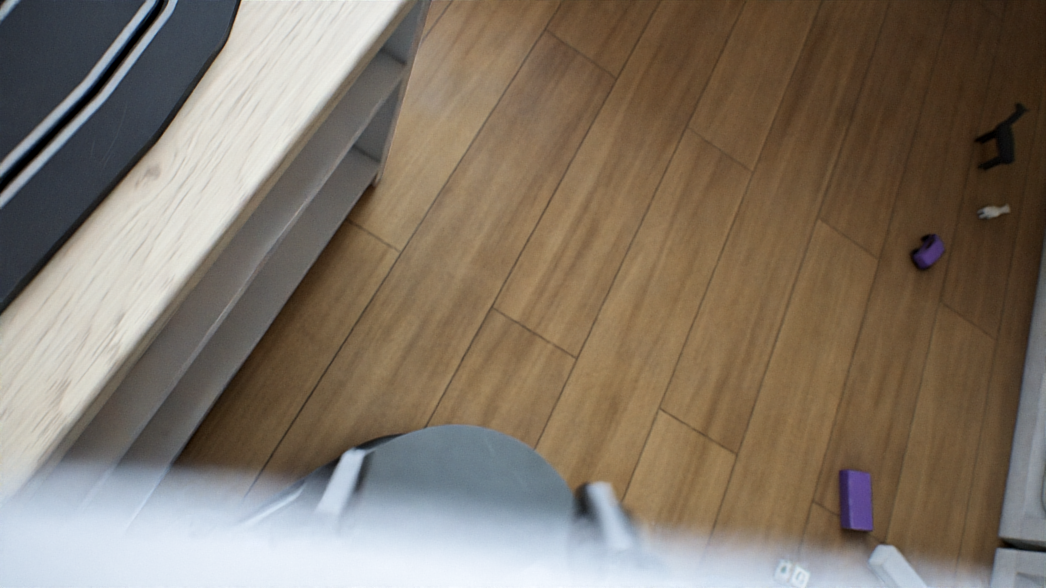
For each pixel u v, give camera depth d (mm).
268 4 350
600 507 172
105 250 292
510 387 911
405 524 538
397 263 906
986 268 1303
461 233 950
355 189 832
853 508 1019
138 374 499
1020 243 1358
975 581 1086
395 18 381
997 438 1189
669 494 947
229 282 539
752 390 1043
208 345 727
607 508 172
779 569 965
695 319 1043
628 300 1012
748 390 1040
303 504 153
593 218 1031
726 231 1112
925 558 1066
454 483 560
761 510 990
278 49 345
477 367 903
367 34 365
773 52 1268
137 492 668
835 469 1054
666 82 1157
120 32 312
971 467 1150
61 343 277
